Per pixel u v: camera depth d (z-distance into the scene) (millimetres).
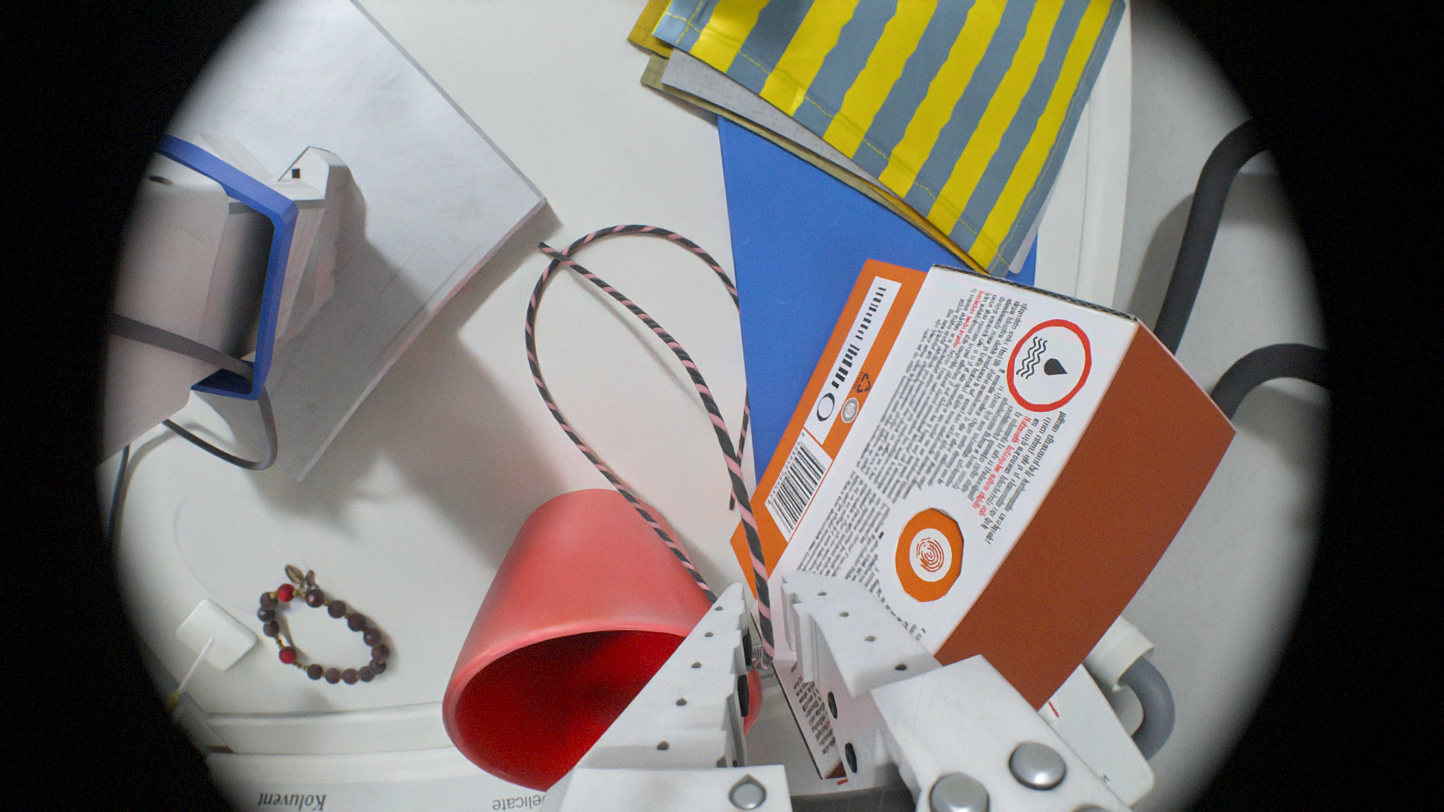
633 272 187
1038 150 193
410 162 141
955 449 128
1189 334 278
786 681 164
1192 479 121
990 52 169
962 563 115
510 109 152
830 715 88
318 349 157
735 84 159
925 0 158
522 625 129
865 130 175
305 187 112
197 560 183
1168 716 267
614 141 165
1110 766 241
